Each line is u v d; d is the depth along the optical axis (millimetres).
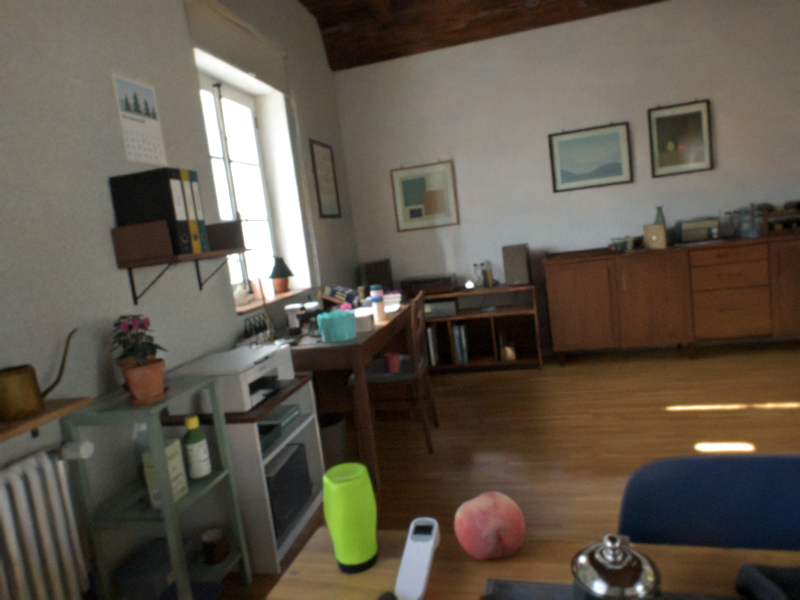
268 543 1971
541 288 4480
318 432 2459
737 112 3967
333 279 4143
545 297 4468
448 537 783
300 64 3908
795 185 3945
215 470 1876
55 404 1489
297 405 2411
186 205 1975
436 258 4655
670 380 3535
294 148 3651
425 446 2972
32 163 1654
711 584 621
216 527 2016
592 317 3953
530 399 3515
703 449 2523
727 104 3975
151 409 1538
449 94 4437
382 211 4710
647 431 2799
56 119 1757
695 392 3263
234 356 2211
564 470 2492
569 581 657
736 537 834
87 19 1932
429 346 4520
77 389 1735
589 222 4318
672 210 4163
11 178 1580
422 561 684
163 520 1594
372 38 4367
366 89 4593
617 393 3419
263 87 3422
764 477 826
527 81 4280
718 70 3958
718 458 847
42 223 1668
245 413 1970
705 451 2501
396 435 3188
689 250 4138
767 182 3985
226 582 1969
